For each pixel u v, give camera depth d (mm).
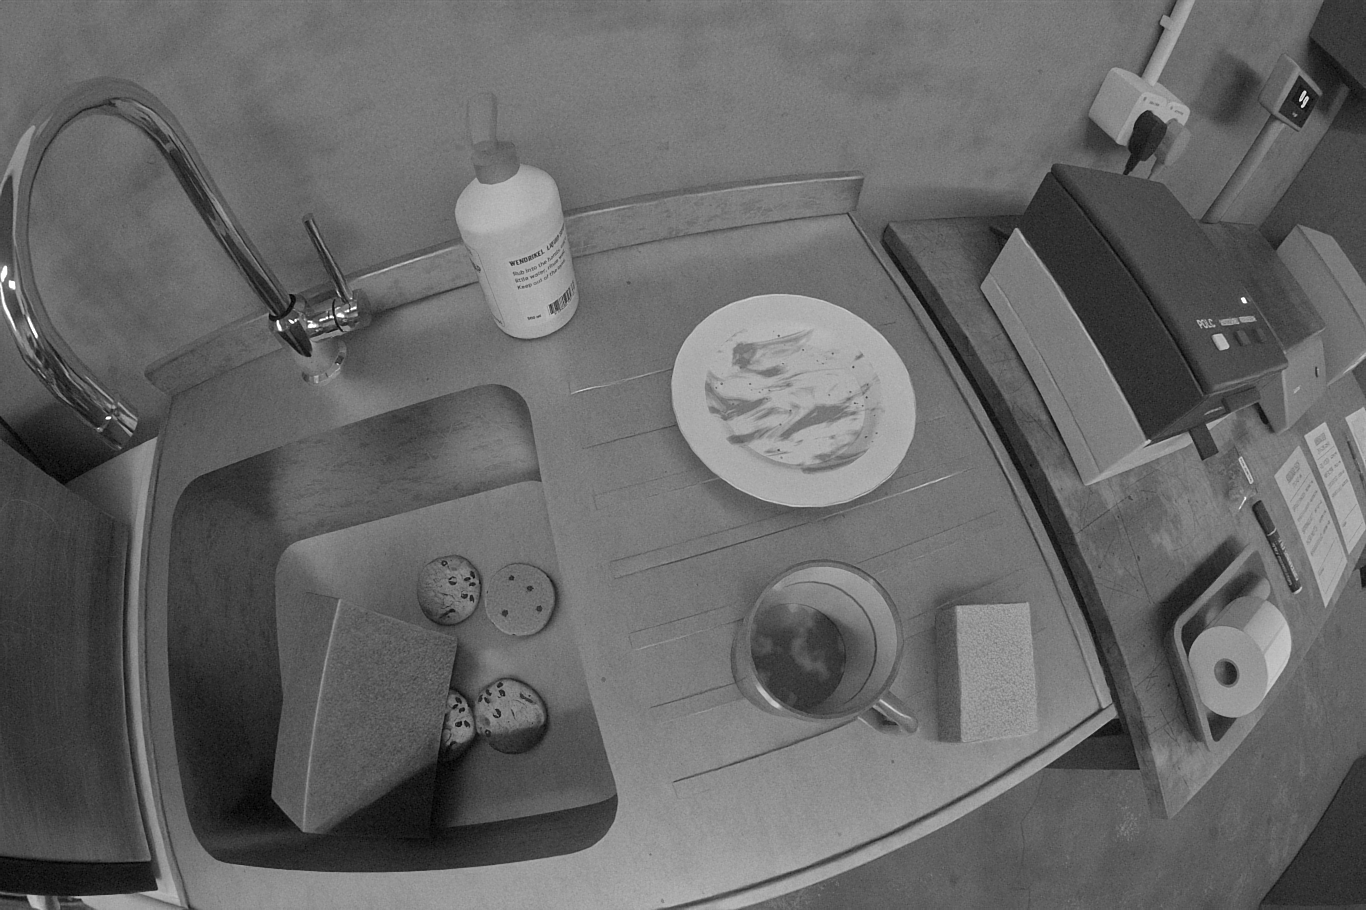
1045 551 366
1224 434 473
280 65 229
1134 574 393
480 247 345
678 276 478
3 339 201
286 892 221
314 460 419
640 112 384
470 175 383
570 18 294
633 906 255
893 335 458
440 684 428
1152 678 348
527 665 488
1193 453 457
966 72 404
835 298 474
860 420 411
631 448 398
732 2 313
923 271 544
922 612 349
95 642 254
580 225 453
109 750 219
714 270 483
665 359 433
